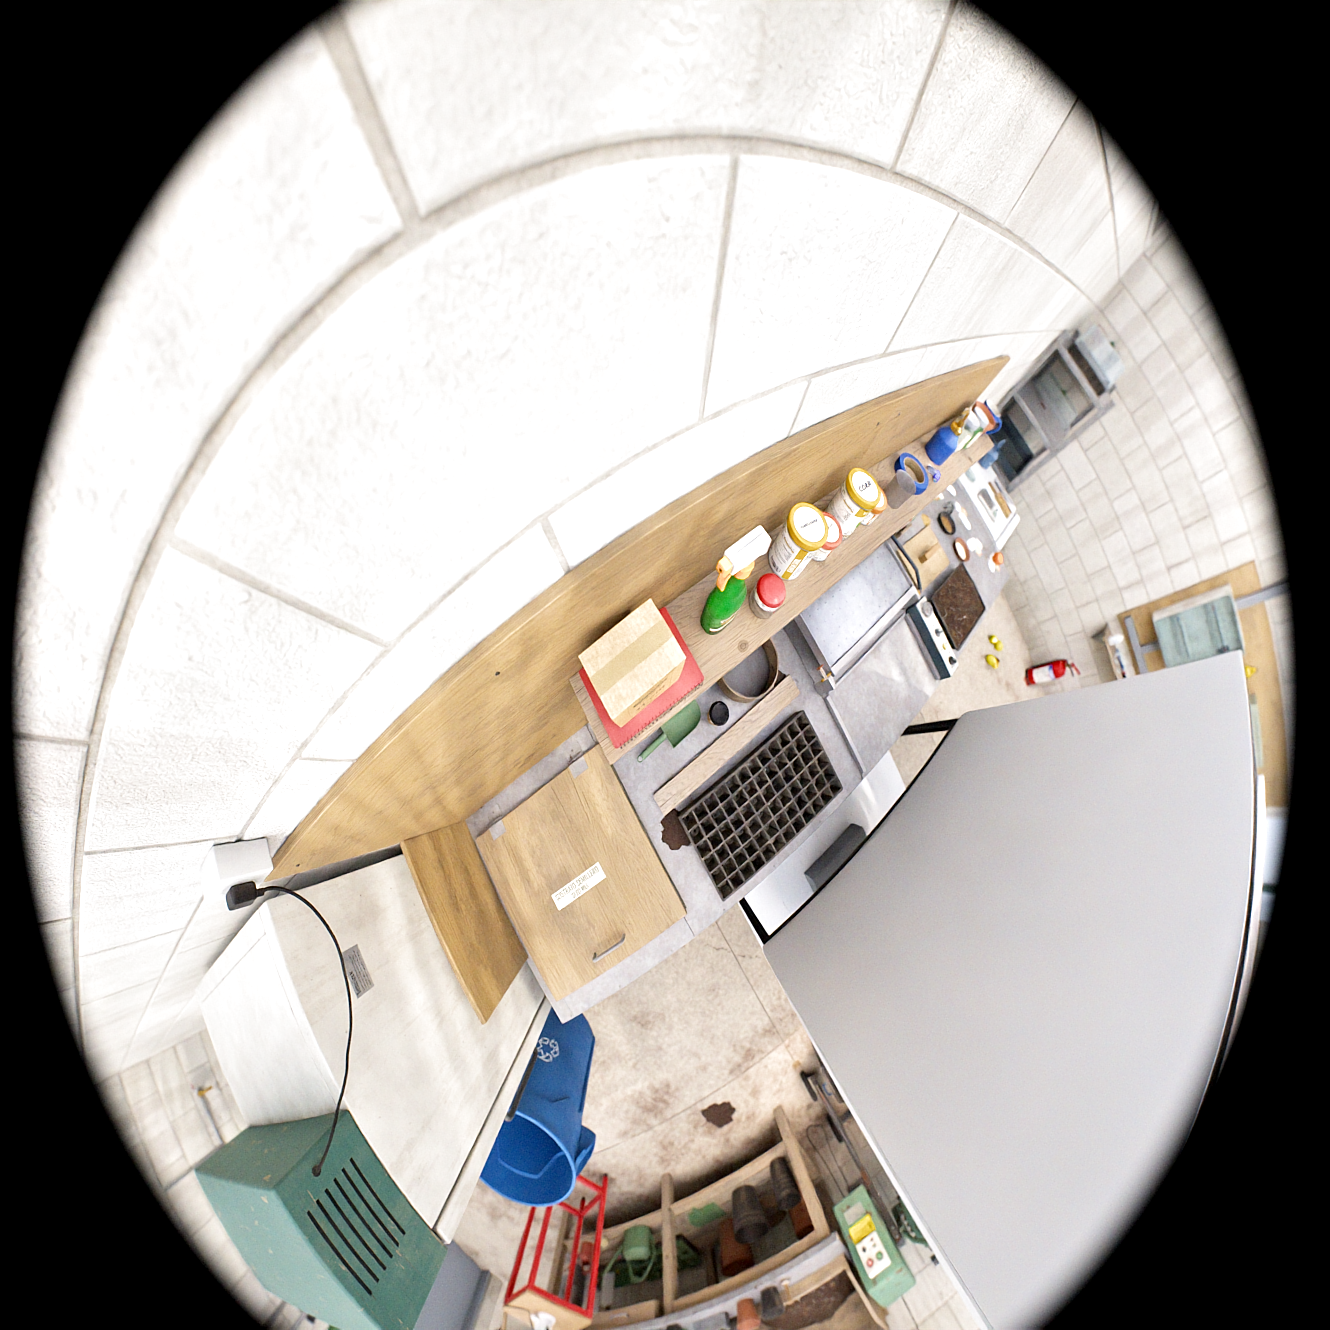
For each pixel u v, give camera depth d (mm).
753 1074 1485
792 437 372
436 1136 332
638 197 94
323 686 205
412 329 93
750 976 1600
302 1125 197
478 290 98
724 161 87
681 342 188
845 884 852
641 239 114
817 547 473
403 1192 214
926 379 425
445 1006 551
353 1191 157
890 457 644
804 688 987
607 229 103
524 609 334
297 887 425
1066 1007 176
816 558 584
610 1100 1464
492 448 176
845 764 948
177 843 126
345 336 74
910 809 874
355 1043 318
